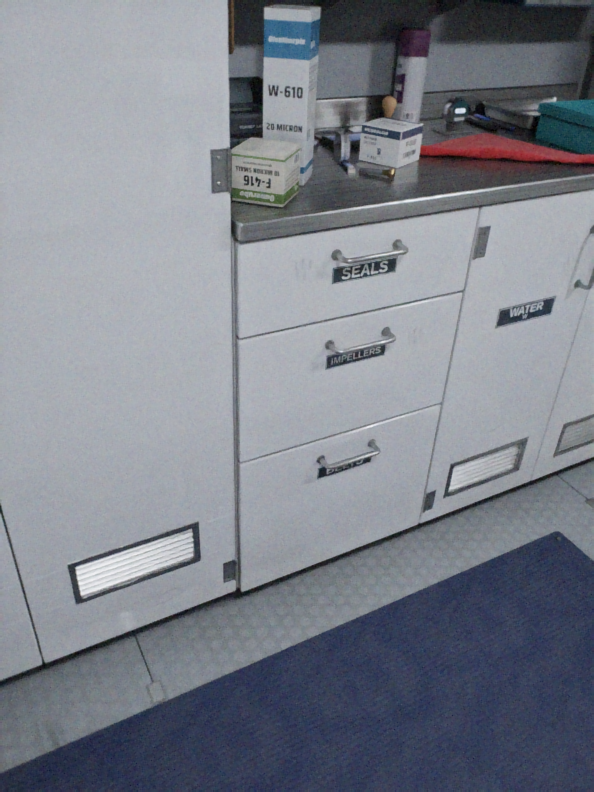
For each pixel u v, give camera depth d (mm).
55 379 978
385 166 1250
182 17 812
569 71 1736
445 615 1499
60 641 1259
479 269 1265
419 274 1199
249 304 1059
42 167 824
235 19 1286
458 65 1571
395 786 1188
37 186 832
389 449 1415
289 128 1081
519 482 1741
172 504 1215
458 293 1275
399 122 1261
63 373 979
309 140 1116
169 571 1299
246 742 1244
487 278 1288
